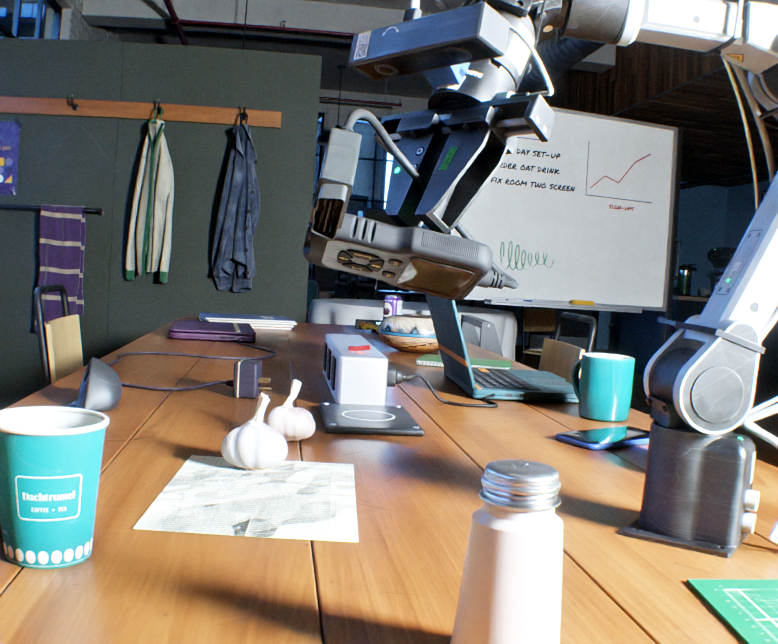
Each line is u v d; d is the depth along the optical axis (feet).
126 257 12.095
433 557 1.821
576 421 3.785
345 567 1.723
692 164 30.590
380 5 21.670
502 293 12.551
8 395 12.290
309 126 12.622
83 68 12.041
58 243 11.880
